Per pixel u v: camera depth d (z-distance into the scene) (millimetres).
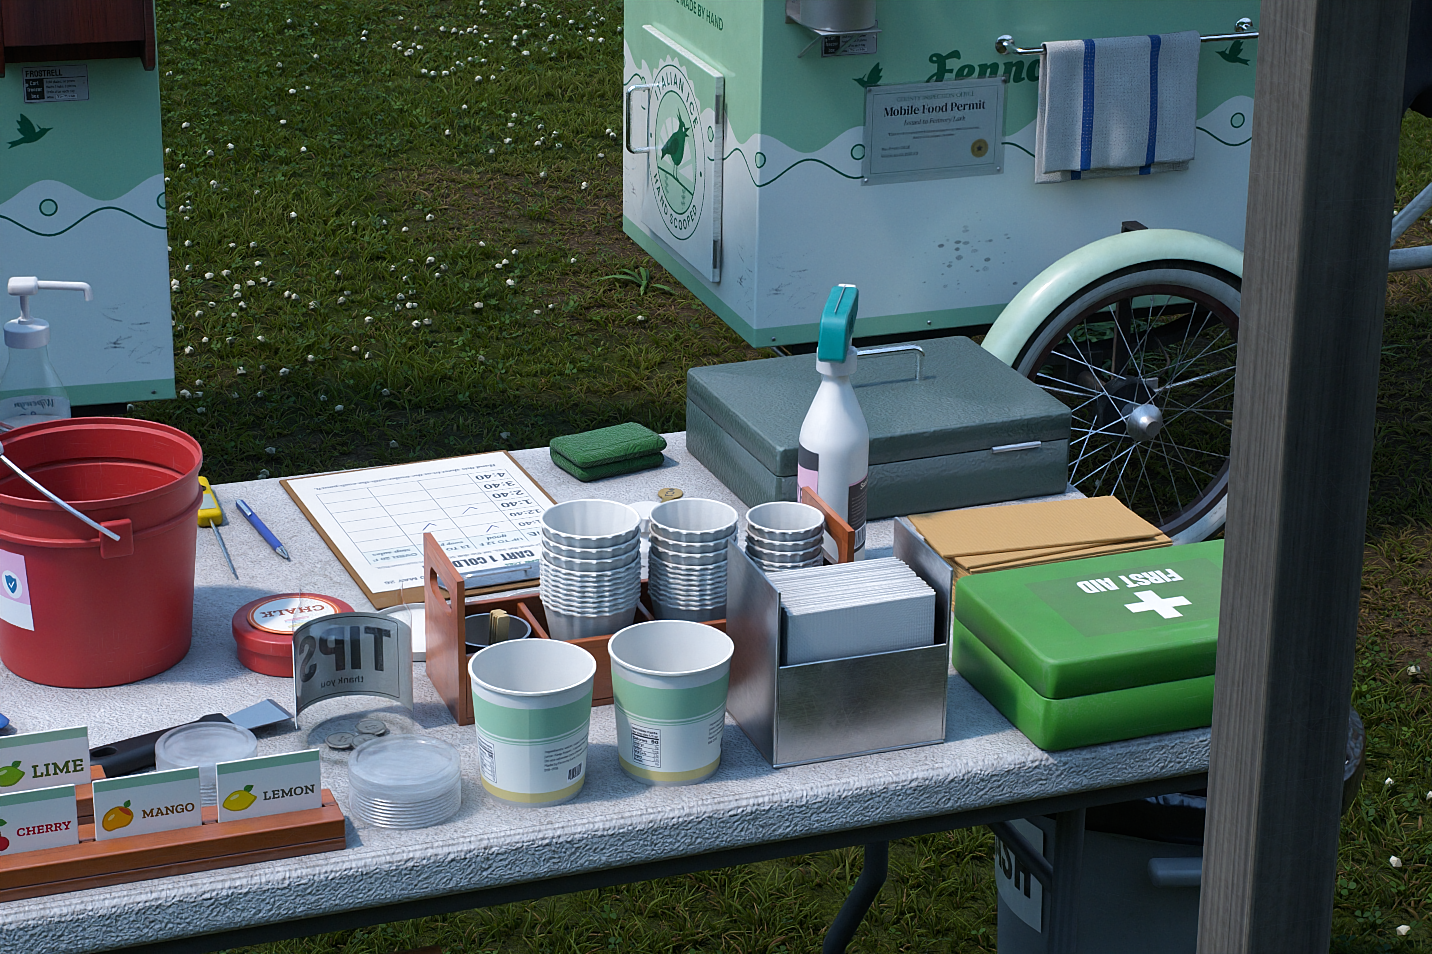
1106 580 2456
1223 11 4414
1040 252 4452
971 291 4435
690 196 4481
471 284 5775
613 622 2398
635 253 5977
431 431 4980
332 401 5162
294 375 5248
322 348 5379
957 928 3513
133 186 3989
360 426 5052
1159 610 2402
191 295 5635
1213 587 2447
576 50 7457
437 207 6214
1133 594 2432
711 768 2288
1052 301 4265
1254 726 1917
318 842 2167
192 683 2429
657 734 2256
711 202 4396
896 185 4329
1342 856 3673
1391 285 5835
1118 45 4301
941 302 4424
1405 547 4593
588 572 2372
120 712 2378
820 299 4353
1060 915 2614
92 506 2342
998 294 4453
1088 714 2337
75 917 2099
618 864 2240
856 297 2585
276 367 5304
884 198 4330
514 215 6182
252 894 2141
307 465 4881
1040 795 2353
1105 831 2948
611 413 5108
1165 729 2370
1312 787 1939
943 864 3681
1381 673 4211
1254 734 1918
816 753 2313
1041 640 2346
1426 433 5103
